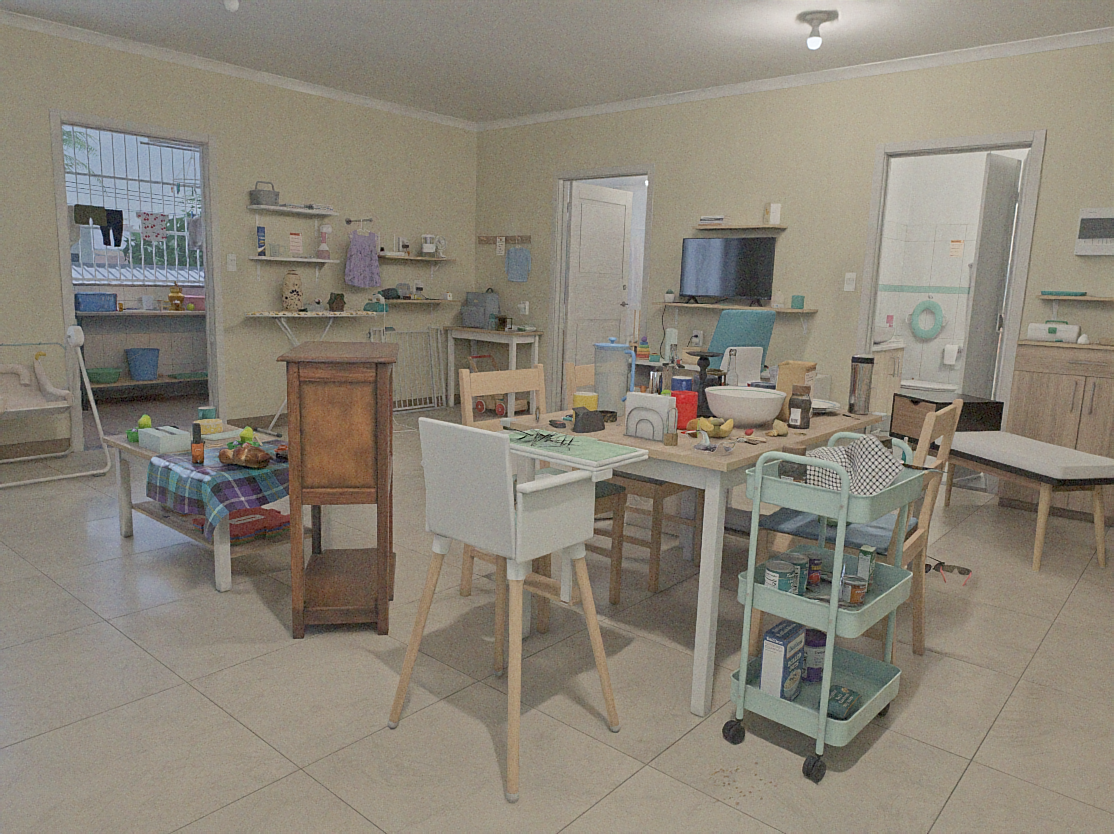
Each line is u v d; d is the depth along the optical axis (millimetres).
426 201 6998
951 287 7041
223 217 5644
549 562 2662
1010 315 4643
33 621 2662
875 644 2696
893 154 5018
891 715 2245
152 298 7292
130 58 5051
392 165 6675
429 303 7182
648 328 6320
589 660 2515
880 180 5036
